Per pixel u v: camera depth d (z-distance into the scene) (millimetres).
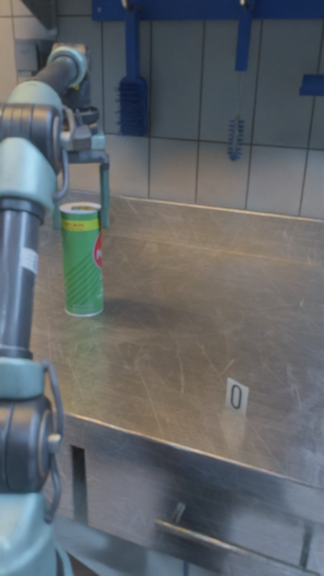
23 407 390
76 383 697
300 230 1130
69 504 770
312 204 1125
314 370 741
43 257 1152
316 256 1136
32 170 434
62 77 572
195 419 631
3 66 1297
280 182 1134
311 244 1132
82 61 665
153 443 599
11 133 439
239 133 1132
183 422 625
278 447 588
